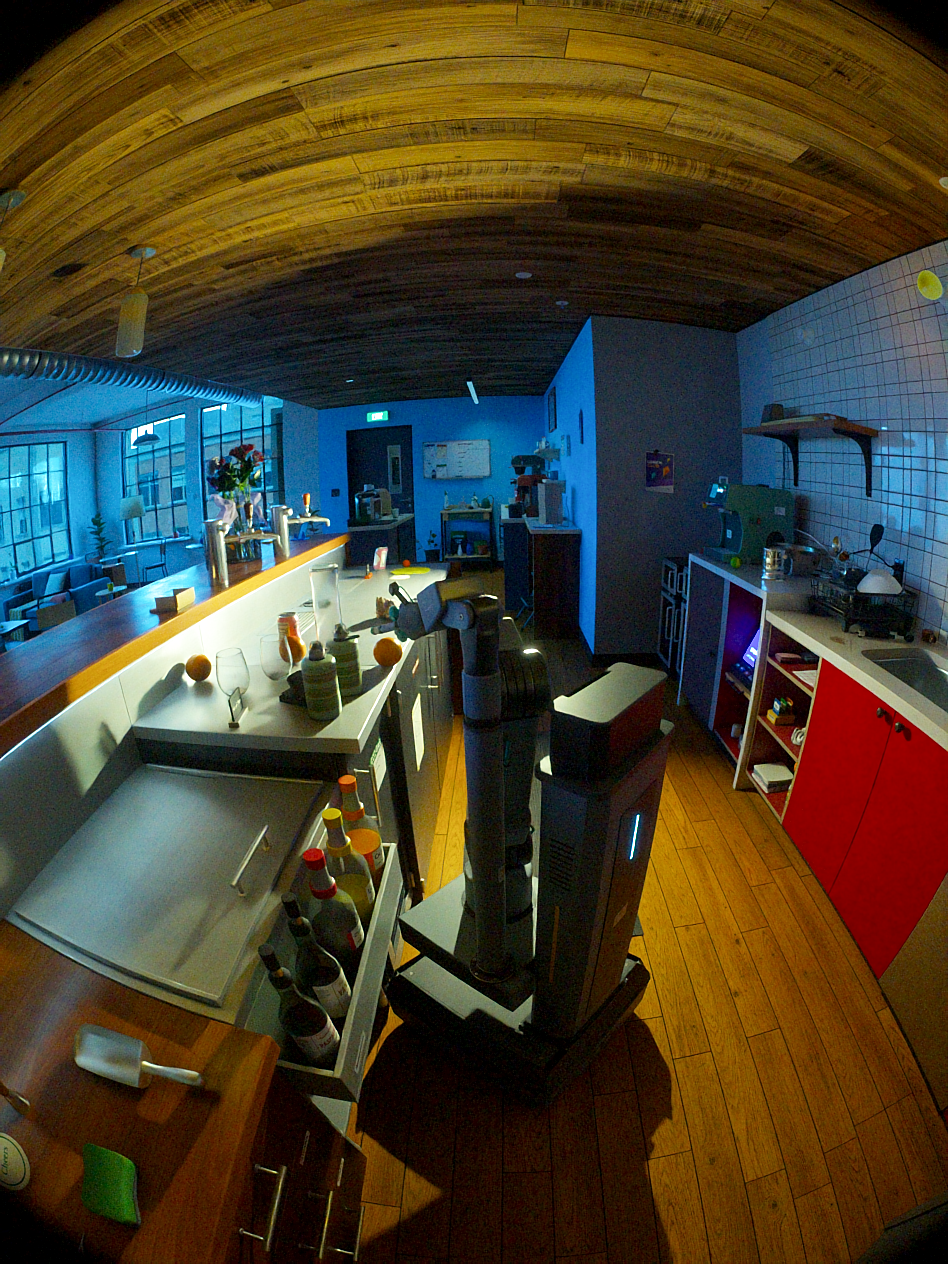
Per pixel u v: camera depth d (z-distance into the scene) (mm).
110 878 629
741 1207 425
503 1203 574
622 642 3743
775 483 2873
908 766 1041
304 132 834
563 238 1834
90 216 810
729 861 1750
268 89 567
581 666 3825
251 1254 151
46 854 618
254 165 945
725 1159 599
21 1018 285
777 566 2125
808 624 1741
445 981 1070
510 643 807
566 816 695
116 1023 368
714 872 1706
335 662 1135
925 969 730
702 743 2657
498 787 707
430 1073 984
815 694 1595
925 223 793
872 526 1912
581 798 670
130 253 1217
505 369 5087
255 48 371
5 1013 273
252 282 1983
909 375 1402
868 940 1044
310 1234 288
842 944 1208
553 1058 838
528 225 1711
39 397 3637
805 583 2113
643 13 334
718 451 3306
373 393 6169
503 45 527
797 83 424
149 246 1213
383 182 1254
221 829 806
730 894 1578
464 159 1144
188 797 899
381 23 395
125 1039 333
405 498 7572
